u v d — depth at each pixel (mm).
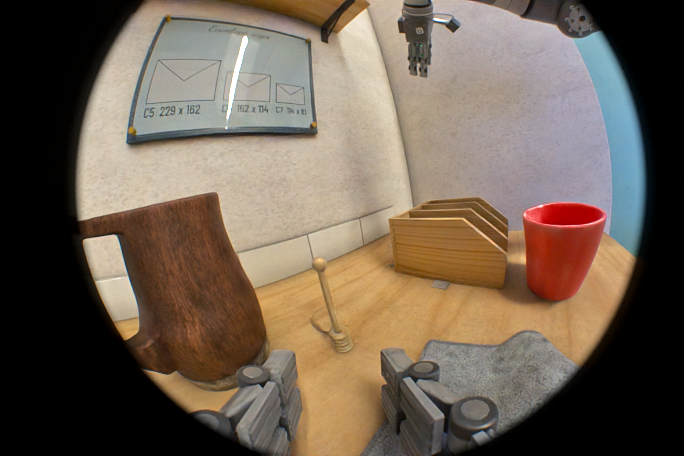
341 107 454
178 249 70
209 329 64
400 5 508
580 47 204
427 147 577
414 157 619
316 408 57
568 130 231
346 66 483
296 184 350
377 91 577
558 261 87
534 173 328
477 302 150
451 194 534
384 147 564
